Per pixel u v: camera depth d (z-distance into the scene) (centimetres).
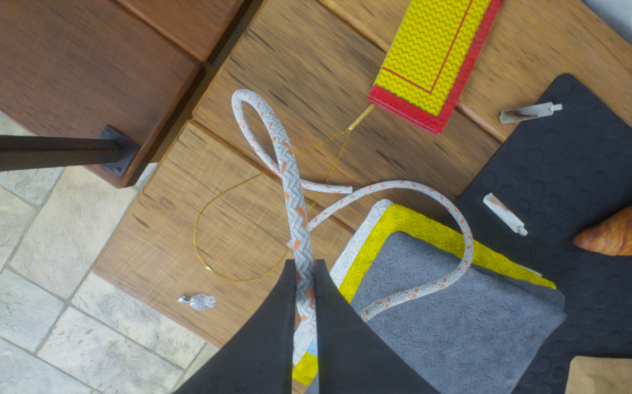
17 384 117.3
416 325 25.9
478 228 29.8
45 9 27.8
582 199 29.8
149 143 30.0
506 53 28.0
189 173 28.3
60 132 29.3
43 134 29.2
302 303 11.4
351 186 28.6
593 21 27.9
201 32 28.6
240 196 28.8
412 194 29.4
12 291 112.3
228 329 30.5
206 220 29.0
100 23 28.1
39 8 27.8
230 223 29.1
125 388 119.2
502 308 25.9
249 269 29.8
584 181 29.6
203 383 5.9
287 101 27.8
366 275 25.8
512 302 25.7
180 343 117.7
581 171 29.4
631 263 30.9
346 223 29.9
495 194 29.4
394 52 26.0
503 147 28.8
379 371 6.2
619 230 27.7
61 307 113.9
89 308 114.4
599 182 29.6
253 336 7.3
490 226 29.8
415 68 26.2
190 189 28.5
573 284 31.0
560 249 30.4
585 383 31.4
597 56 28.4
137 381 119.0
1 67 28.3
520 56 28.1
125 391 119.4
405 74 26.2
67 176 107.6
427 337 26.1
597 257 30.7
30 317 113.9
